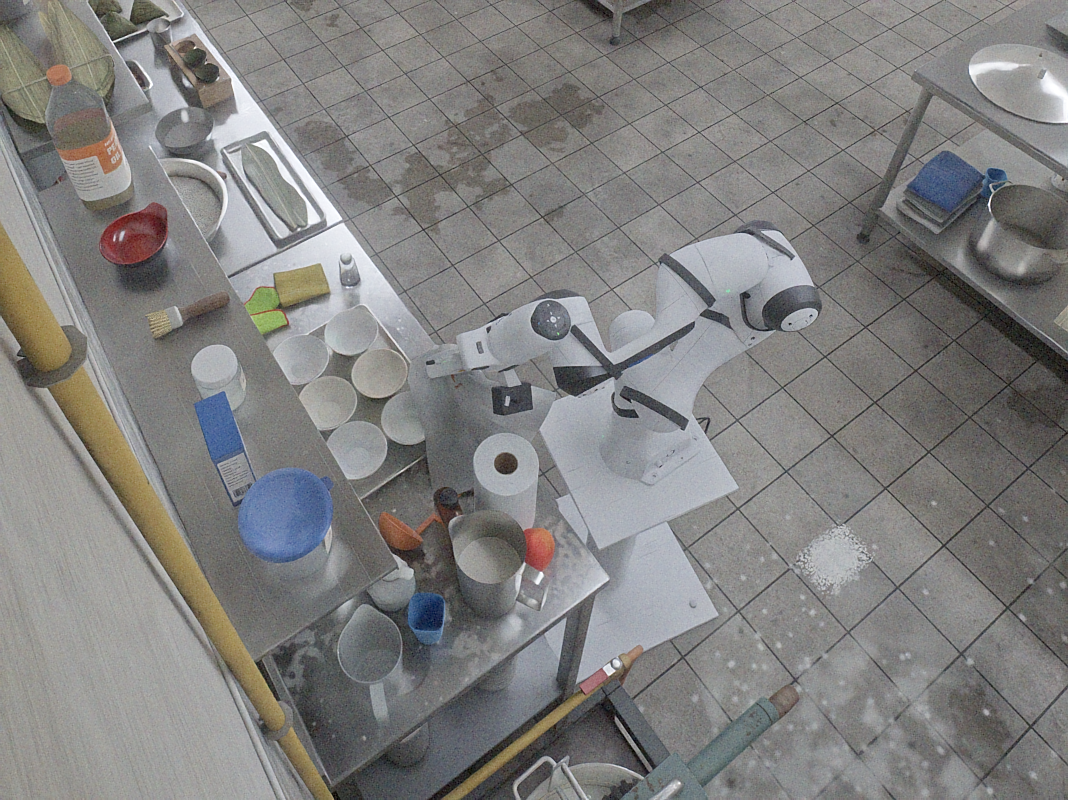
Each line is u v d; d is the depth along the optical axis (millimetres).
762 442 2823
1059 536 2598
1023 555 2563
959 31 4253
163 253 1677
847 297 3201
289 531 1197
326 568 1272
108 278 1638
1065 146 2584
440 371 1654
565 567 1771
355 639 1685
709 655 2399
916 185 3143
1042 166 3363
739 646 2413
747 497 2700
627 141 3773
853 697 2321
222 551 1291
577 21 4355
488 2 4476
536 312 1543
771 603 2488
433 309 3198
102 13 3093
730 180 3608
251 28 4362
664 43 4226
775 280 1629
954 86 2774
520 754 1887
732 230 3427
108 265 1659
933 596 2491
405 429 1971
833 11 4377
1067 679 2337
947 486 2710
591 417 2120
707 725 2284
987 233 2980
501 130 3833
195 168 2455
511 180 3629
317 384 2018
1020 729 2260
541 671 2239
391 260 3355
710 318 1749
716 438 2835
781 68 4085
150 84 2749
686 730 2277
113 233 1675
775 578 2534
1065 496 2680
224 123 2714
